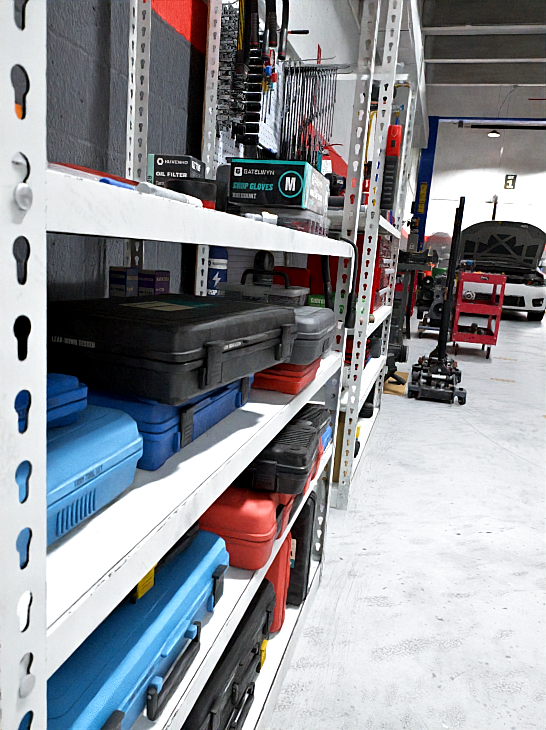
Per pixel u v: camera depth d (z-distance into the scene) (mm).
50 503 412
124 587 436
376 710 1143
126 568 435
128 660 532
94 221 339
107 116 1510
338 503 2036
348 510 2038
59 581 400
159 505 528
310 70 2677
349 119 4998
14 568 304
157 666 577
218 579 723
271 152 2580
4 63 254
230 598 782
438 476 2433
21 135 269
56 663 358
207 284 2073
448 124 16399
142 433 589
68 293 1443
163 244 1908
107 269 1601
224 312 685
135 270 1325
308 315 939
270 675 1112
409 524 1966
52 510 415
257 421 811
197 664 653
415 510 2081
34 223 285
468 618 1466
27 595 382
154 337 551
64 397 459
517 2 10938
